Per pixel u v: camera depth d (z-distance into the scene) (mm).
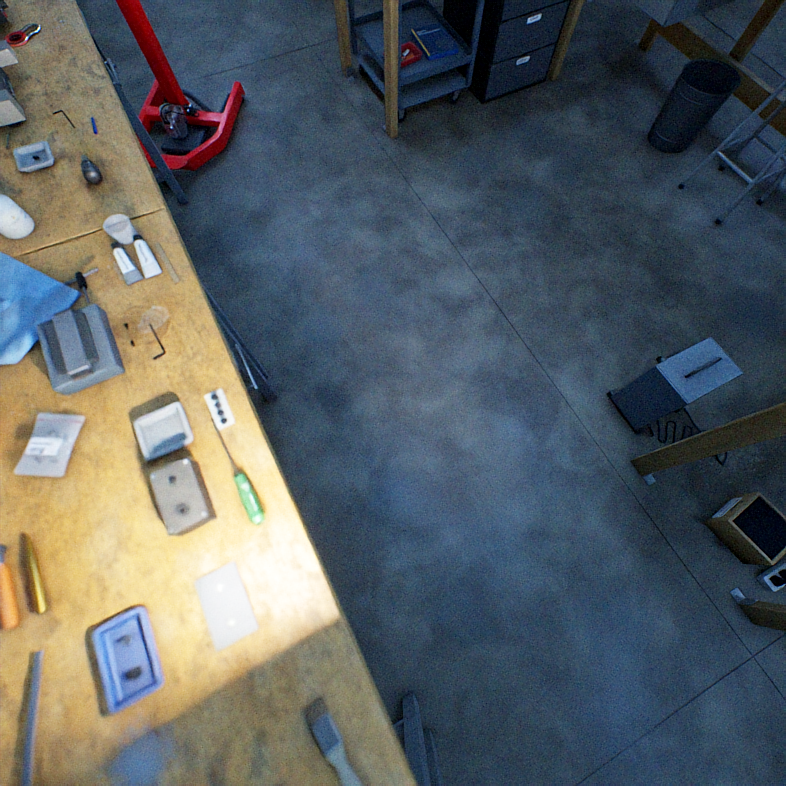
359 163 2116
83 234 801
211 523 608
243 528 606
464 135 2201
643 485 1535
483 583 1406
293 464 1546
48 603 568
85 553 591
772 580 1385
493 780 1216
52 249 785
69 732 518
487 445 1583
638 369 1709
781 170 1843
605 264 1903
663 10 1785
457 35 2113
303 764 508
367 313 1789
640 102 2310
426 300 1817
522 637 1349
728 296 1847
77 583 577
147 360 703
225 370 698
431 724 1261
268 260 1885
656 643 1349
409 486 1522
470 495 1513
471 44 2023
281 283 1840
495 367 1703
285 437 1583
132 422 663
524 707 1280
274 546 598
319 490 1512
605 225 1988
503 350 1733
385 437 1589
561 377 1691
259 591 576
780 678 1321
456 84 2191
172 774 504
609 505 1506
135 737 515
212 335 722
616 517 1491
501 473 1544
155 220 814
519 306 1813
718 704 1293
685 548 1456
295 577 583
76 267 771
